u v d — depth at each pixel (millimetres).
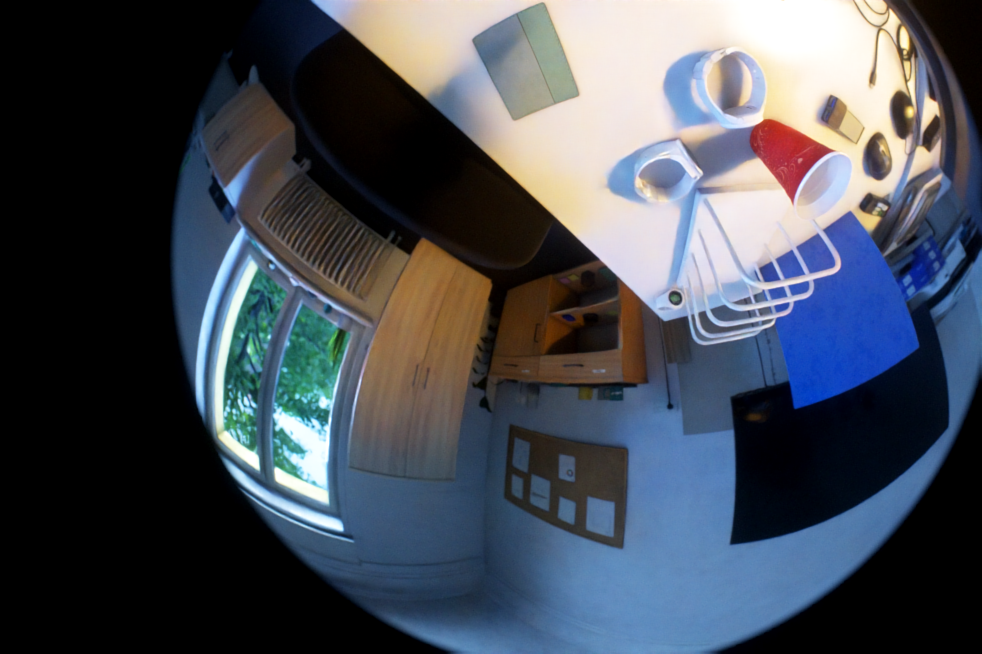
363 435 514
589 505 784
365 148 136
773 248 325
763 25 73
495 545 659
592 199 272
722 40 102
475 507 952
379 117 143
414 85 136
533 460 1186
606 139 204
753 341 889
